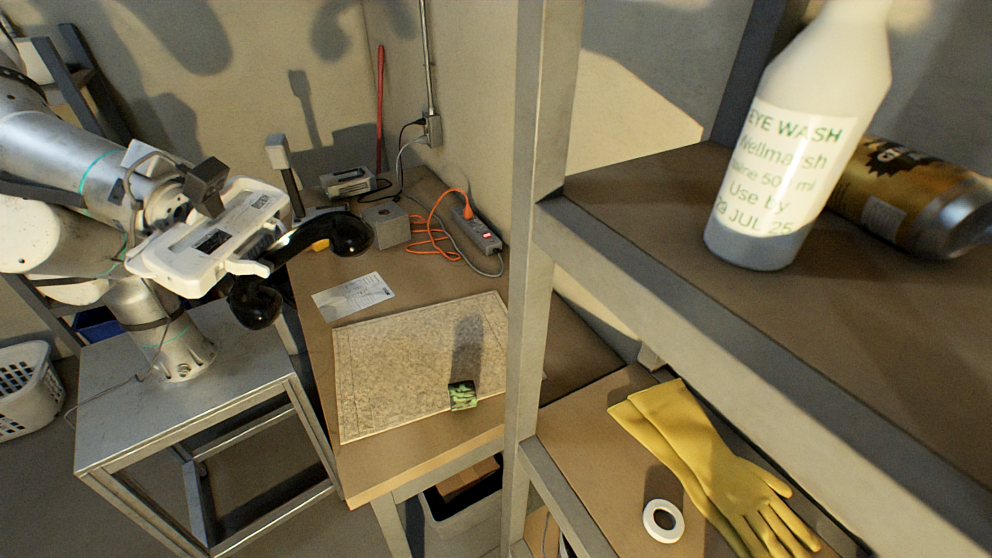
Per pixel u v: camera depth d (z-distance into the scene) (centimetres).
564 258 38.0
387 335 95.5
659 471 62.9
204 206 50.3
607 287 33.6
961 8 34.4
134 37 157.5
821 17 23.9
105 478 93.0
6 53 62.9
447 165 150.9
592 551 54.6
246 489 157.0
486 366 88.4
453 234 129.9
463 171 139.3
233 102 183.3
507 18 91.4
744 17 49.2
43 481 159.5
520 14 32.6
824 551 54.4
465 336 95.2
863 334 26.2
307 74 190.8
